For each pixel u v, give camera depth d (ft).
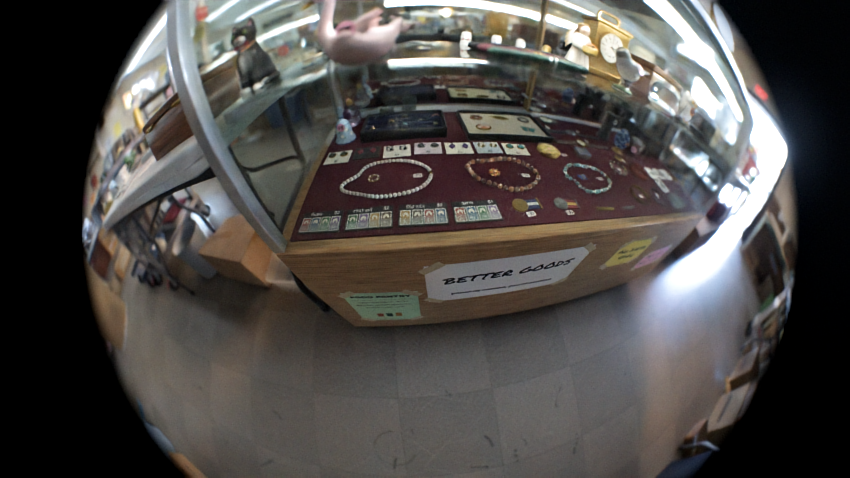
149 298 1.671
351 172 1.340
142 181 0.350
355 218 1.093
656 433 0.983
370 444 1.470
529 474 1.185
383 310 1.676
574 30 0.650
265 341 2.041
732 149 0.799
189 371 1.303
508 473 1.235
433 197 1.203
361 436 1.520
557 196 1.248
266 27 12.405
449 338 2.307
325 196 1.201
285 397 1.645
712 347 1.453
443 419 1.720
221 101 0.567
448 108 1.949
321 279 1.188
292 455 1.149
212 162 0.483
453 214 1.124
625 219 1.172
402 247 1.014
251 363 1.802
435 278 1.283
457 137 1.629
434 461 1.387
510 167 1.406
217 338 1.861
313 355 2.052
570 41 0.705
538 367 2.053
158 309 1.659
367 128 1.586
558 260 1.316
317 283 1.227
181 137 0.454
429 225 1.076
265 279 2.434
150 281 1.770
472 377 2.023
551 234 1.080
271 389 1.661
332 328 2.294
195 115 0.331
